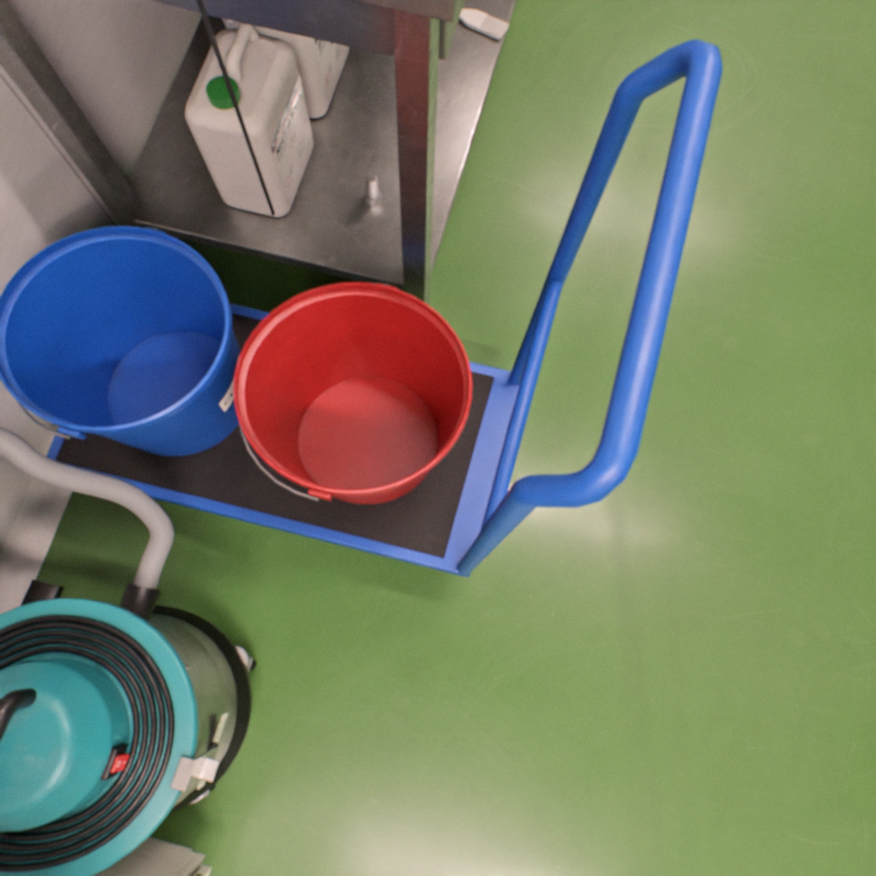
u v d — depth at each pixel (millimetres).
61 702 840
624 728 1318
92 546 1391
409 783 1291
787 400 1481
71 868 881
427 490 1250
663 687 1336
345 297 1044
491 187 1600
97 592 1370
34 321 1076
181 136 1370
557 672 1341
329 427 1274
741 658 1351
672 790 1292
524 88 1667
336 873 1253
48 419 965
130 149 1387
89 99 1229
